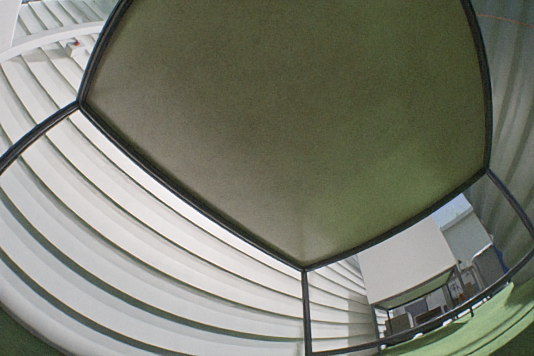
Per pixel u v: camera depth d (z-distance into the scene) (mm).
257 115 533
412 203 748
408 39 359
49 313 194
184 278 686
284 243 929
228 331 674
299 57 430
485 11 465
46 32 365
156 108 515
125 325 387
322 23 371
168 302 569
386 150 585
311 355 665
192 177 680
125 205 643
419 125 516
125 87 464
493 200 887
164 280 616
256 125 552
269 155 615
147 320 462
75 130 554
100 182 587
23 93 308
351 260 2529
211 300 722
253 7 353
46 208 349
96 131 652
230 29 388
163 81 465
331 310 1401
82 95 430
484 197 1066
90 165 574
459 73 377
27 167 313
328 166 634
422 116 495
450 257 1396
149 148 605
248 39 405
